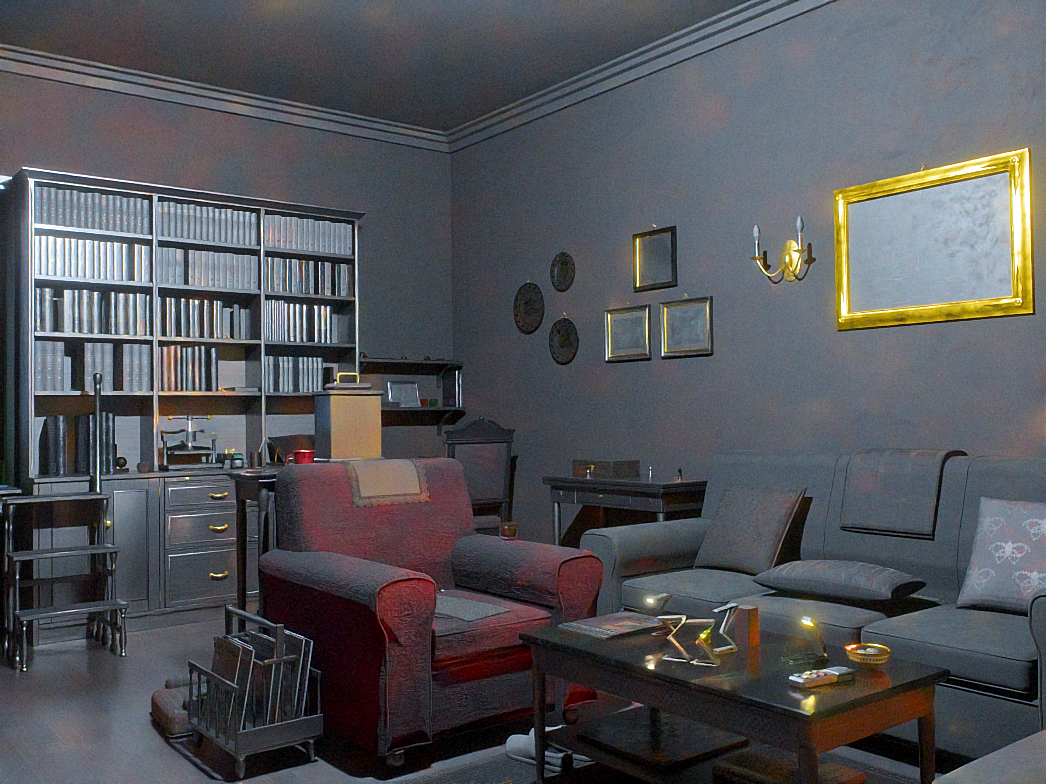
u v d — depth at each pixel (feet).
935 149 12.637
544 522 18.952
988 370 12.073
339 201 19.931
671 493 14.752
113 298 16.419
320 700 10.446
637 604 12.417
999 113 11.982
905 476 11.883
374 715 9.523
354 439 12.970
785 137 14.504
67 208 16.014
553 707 10.816
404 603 9.545
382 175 20.565
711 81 15.650
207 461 18.049
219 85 18.040
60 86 16.736
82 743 10.616
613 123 17.463
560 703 10.782
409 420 20.802
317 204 19.628
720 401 15.467
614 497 15.413
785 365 14.482
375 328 20.360
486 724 10.254
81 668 13.827
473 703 10.120
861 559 12.137
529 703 10.579
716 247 15.549
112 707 11.931
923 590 11.532
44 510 15.343
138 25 15.248
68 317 15.969
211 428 18.112
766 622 10.806
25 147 16.374
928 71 12.719
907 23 12.958
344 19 15.119
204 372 17.327
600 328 17.706
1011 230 11.753
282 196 19.172
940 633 9.387
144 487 16.286
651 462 16.667
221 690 10.148
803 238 14.242
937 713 9.278
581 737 9.010
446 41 16.059
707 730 9.083
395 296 20.676
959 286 12.351
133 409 17.265
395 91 18.497
